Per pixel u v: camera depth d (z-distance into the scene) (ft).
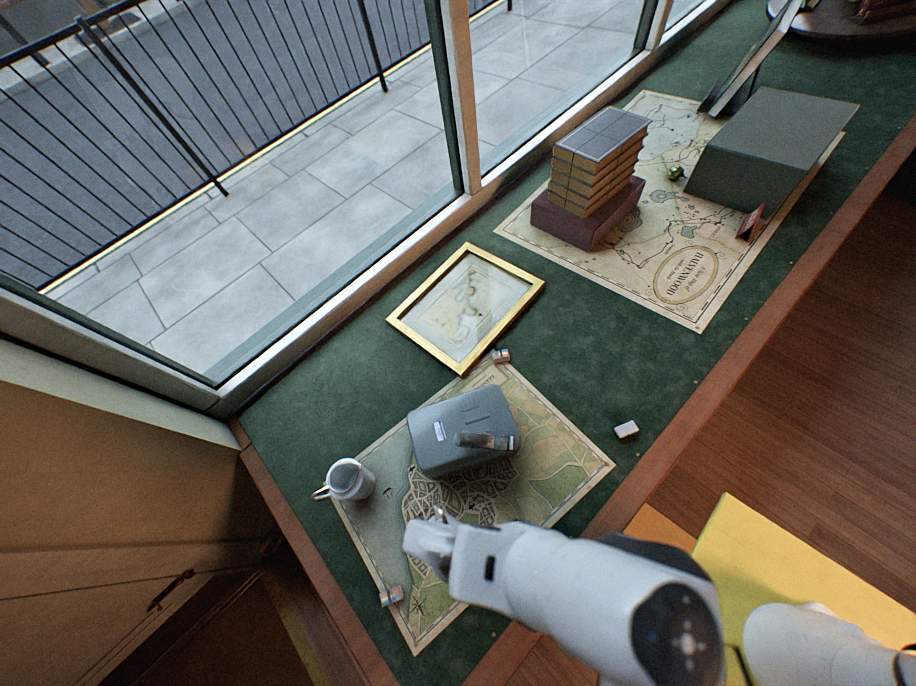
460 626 1.909
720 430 3.978
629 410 2.312
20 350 1.612
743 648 1.719
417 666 1.858
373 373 2.791
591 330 2.645
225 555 3.334
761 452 3.803
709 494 3.698
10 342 1.600
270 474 2.533
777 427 3.894
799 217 2.816
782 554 1.866
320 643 3.649
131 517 2.308
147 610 3.055
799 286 2.536
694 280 2.700
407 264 3.260
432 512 2.214
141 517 2.370
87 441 1.799
